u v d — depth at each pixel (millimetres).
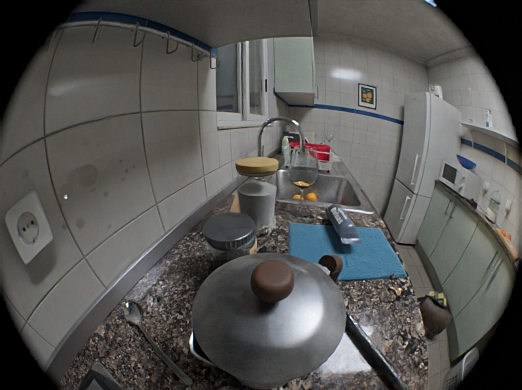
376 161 1937
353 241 344
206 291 92
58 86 62
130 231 274
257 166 342
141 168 284
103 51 104
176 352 165
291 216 511
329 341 61
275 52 1012
